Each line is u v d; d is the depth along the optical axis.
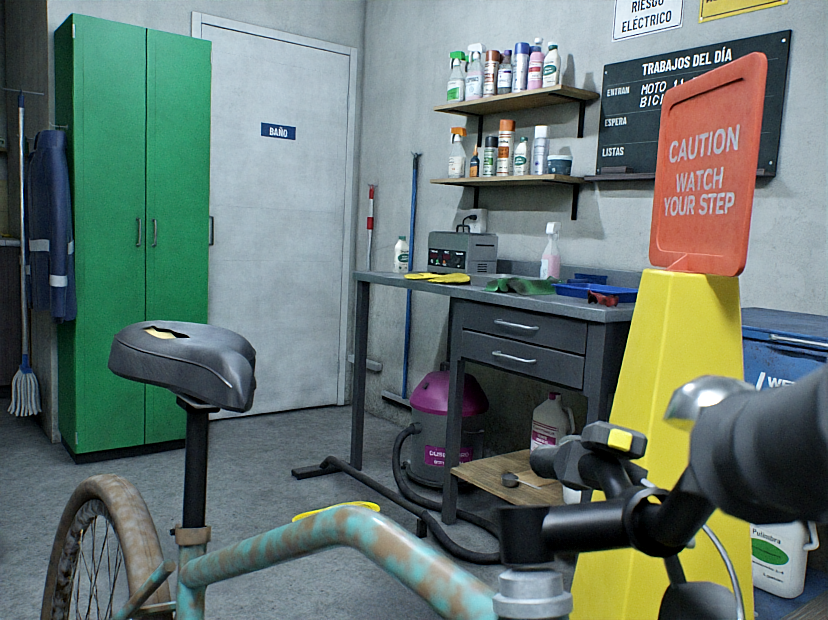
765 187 2.131
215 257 3.554
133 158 2.891
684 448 0.872
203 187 3.082
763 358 1.592
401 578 0.490
